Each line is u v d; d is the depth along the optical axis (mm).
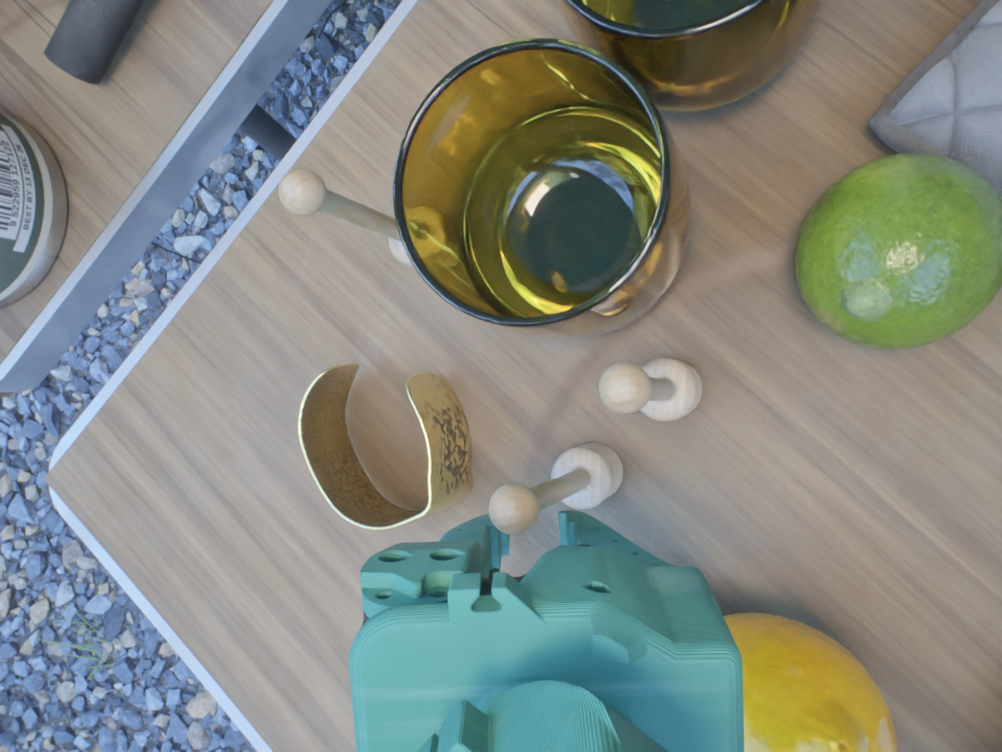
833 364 292
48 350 403
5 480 1321
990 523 279
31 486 1308
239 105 378
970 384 281
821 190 294
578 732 109
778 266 298
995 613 278
